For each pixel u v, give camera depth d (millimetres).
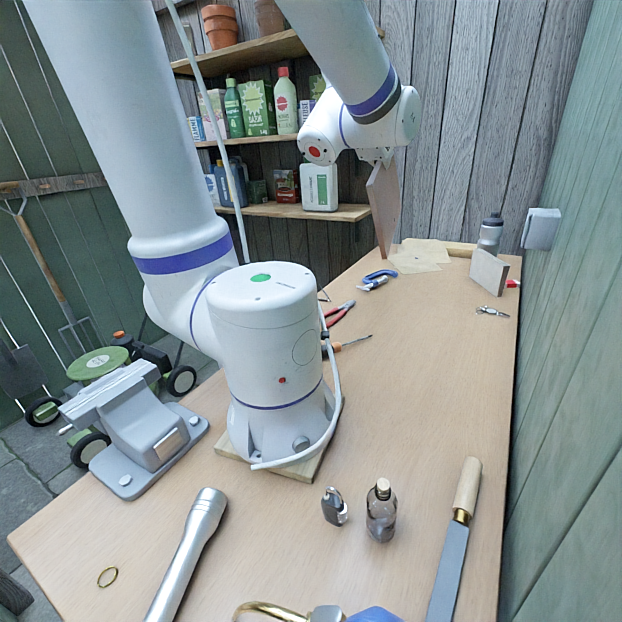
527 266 1072
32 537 439
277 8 1296
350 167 1535
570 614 206
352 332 852
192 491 484
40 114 1653
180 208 434
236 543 417
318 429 497
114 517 456
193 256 457
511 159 1202
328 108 659
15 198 1635
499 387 638
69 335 1977
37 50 1595
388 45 1240
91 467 516
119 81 349
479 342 777
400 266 1251
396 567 383
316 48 451
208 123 1565
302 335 420
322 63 477
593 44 727
